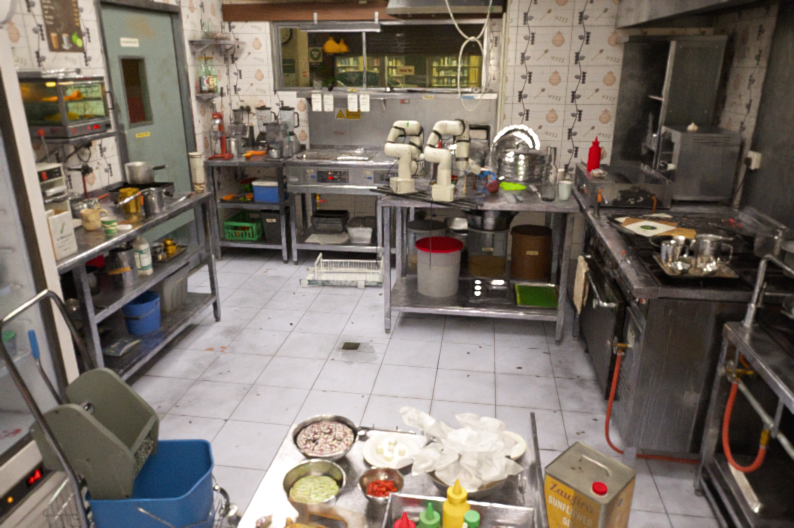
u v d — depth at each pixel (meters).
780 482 2.096
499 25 4.833
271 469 1.662
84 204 3.110
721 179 3.412
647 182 3.788
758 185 3.216
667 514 2.286
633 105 4.173
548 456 2.618
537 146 4.348
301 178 4.777
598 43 4.114
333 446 1.663
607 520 1.908
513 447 1.522
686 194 3.470
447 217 5.318
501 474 1.453
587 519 1.924
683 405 2.340
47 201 2.785
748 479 2.111
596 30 4.089
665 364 2.294
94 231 2.869
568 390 3.139
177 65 4.533
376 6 4.912
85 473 1.798
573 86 4.232
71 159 3.348
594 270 3.117
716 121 3.855
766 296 2.146
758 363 1.896
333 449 1.650
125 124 3.921
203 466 2.109
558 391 3.130
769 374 1.822
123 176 3.817
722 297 2.172
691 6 2.503
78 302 2.883
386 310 3.731
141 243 3.177
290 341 3.690
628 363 2.473
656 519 2.259
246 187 5.329
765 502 2.002
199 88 4.793
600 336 2.880
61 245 2.464
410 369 3.354
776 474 2.136
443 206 3.428
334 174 4.719
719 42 3.619
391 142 3.514
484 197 3.515
